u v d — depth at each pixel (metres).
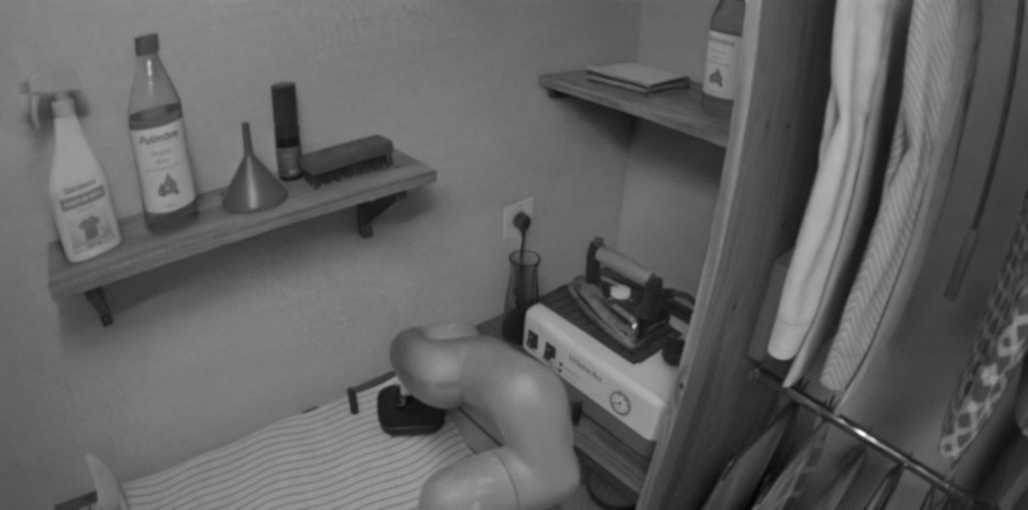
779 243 0.858
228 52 0.800
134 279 0.833
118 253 0.690
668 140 1.410
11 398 0.727
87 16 0.630
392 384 1.193
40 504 0.809
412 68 1.024
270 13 0.817
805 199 0.873
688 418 0.893
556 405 0.578
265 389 1.087
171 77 0.757
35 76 0.541
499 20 1.098
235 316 0.987
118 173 0.756
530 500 0.568
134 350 0.873
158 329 0.892
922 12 0.442
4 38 0.553
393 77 1.007
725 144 0.919
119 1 0.654
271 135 0.905
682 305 1.488
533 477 0.571
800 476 1.190
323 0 0.863
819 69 0.735
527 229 1.340
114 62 0.687
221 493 0.906
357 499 0.931
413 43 1.003
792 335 0.710
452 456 1.031
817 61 0.721
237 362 1.023
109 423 0.878
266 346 1.053
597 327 1.133
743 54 0.604
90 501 0.862
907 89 0.482
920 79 0.466
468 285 1.337
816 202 0.619
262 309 1.019
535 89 1.230
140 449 0.938
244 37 0.807
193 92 0.790
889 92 0.637
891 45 0.585
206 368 0.983
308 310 1.086
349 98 0.970
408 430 1.035
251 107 0.863
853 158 0.592
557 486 0.579
